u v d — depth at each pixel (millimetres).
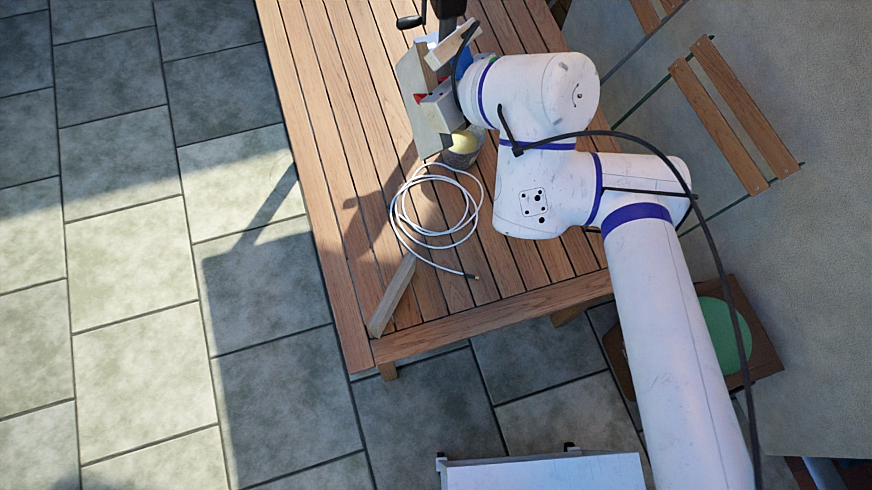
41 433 1689
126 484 1642
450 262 1168
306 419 1730
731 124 1478
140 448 1687
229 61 2257
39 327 1814
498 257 1176
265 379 1773
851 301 1261
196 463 1671
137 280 1886
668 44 1641
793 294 1429
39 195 1998
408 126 1297
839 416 1391
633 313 556
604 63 2025
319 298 1882
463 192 1234
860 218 1180
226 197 2018
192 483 1649
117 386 1750
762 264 1510
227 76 2227
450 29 1058
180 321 1836
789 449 1612
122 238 1944
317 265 1928
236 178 2050
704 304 1495
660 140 1816
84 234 1945
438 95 733
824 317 1350
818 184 1260
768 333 1563
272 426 1718
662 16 1633
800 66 1221
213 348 1805
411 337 1103
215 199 2014
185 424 1712
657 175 644
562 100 596
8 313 1829
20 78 2192
